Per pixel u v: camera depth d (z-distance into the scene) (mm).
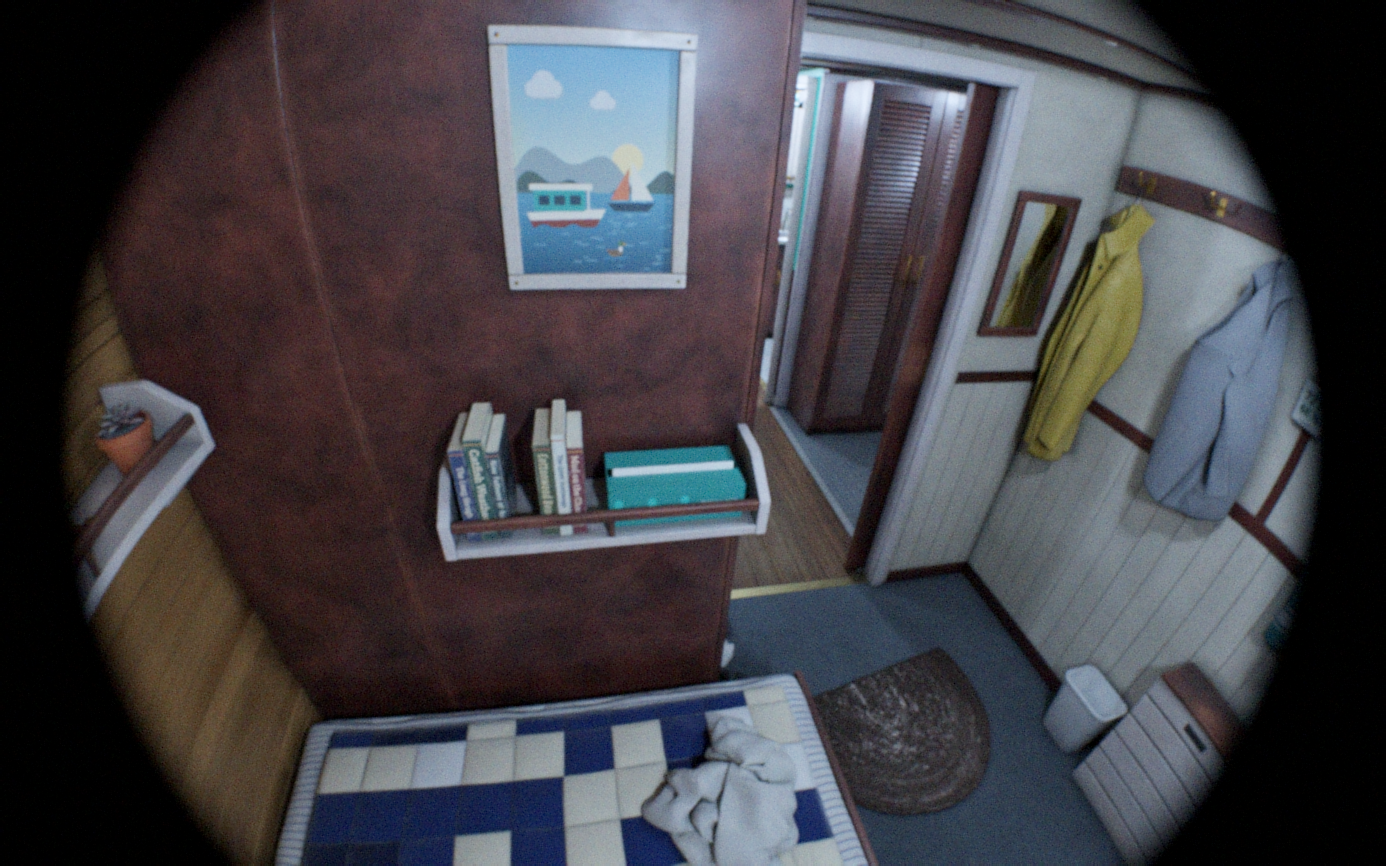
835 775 1206
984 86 1388
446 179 702
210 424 813
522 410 910
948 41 1233
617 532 887
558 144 699
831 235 2870
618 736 1185
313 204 682
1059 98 1360
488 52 631
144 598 724
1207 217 1235
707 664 1398
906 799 1564
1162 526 1468
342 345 793
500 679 1284
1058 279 1681
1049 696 1877
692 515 916
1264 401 1102
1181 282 1358
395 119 650
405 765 1082
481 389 876
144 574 732
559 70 651
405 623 1128
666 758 1145
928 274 1692
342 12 569
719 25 661
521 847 966
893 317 3005
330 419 853
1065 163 1468
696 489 887
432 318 800
